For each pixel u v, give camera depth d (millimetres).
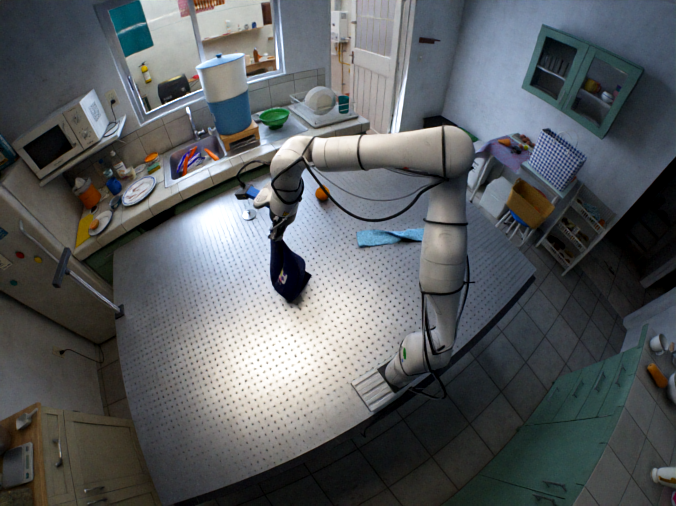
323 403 760
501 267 1077
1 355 588
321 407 752
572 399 945
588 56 919
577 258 1843
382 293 1002
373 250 1120
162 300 953
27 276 760
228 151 1400
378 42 2103
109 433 870
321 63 1653
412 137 388
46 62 584
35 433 456
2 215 536
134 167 1388
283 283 886
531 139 1945
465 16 1719
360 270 1062
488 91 2080
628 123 1034
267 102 1683
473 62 2013
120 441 912
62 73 679
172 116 1333
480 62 1945
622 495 340
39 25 456
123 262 1062
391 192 1338
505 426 1252
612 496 350
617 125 1122
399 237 1152
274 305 967
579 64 1006
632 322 1463
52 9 451
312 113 1483
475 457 1156
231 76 1059
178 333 874
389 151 411
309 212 1246
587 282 1886
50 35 519
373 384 764
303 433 696
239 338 883
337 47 3285
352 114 1661
